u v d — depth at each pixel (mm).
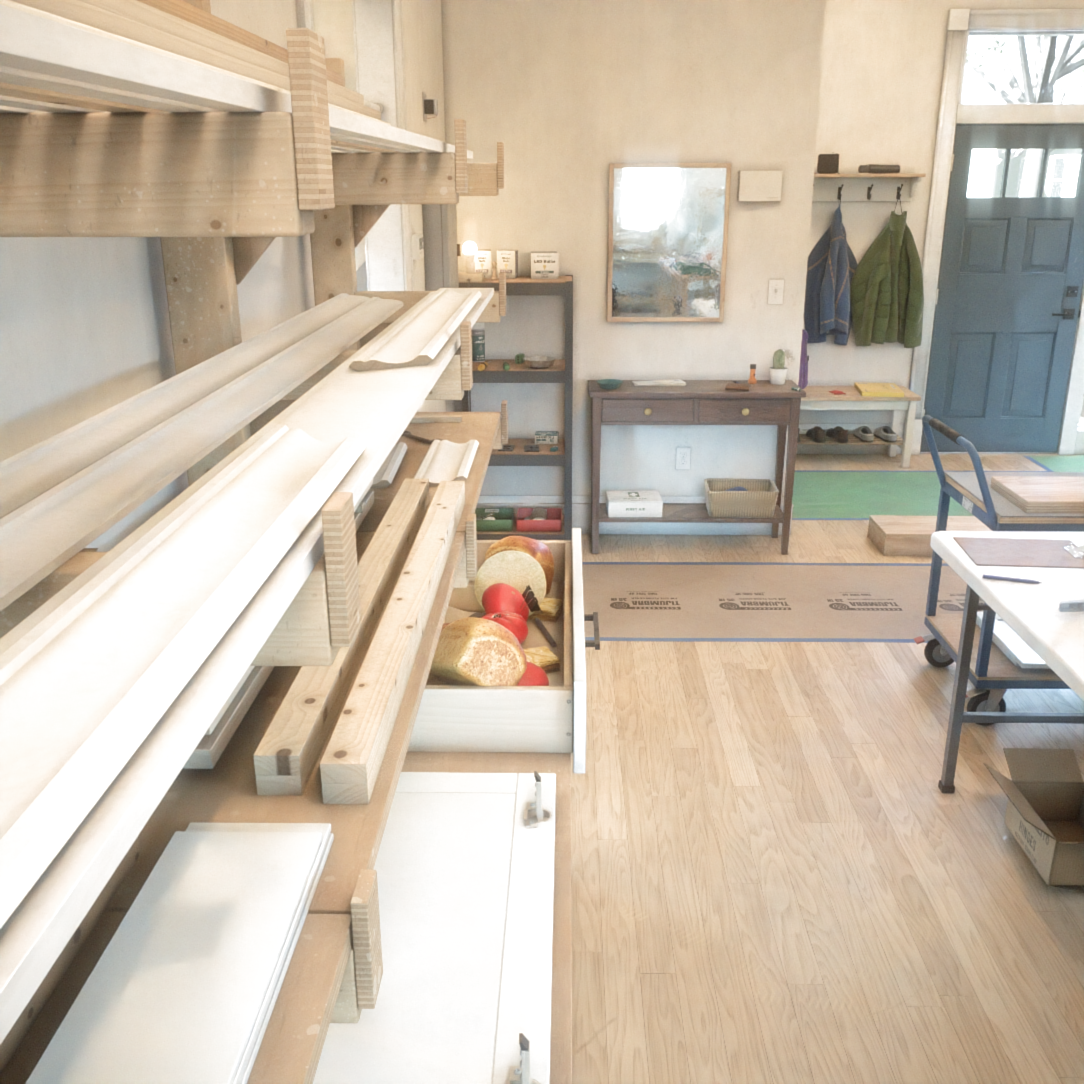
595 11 4726
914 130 6443
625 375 5244
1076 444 7026
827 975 2442
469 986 1184
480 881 1362
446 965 1216
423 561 1329
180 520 659
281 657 667
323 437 927
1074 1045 2242
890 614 4468
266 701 1055
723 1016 2323
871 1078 2161
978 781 3226
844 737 3484
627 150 4909
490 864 1395
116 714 416
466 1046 1102
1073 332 6808
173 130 569
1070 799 2948
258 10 1945
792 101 4826
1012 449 7062
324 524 638
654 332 5173
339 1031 1122
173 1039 608
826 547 5286
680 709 3672
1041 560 2840
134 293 1394
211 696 466
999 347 6849
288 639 663
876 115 6421
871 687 3826
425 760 1720
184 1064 591
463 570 1564
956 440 3346
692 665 4005
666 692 3794
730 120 4858
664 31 4746
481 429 2207
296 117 565
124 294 1363
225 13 1759
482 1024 1131
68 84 410
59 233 587
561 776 1673
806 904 2681
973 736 3487
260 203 580
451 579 1377
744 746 3431
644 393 4920
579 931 2588
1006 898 2701
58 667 464
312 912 754
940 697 3751
